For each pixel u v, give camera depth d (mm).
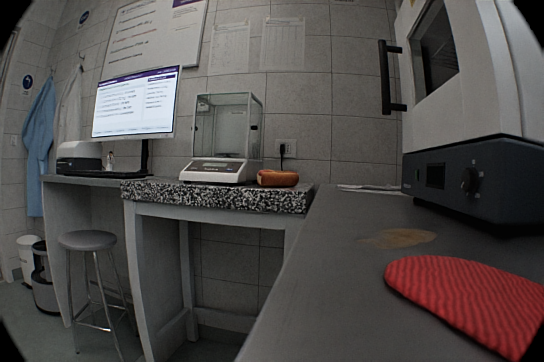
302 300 121
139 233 895
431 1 342
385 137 1157
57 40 1559
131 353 1098
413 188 526
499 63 193
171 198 815
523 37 175
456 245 203
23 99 1428
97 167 1292
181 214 839
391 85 1135
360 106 1170
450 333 78
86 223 1411
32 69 1444
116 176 937
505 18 179
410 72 523
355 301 118
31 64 1413
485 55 207
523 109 189
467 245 200
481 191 247
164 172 1367
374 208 449
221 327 1360
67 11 1544
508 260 145
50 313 1155
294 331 93
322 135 1210
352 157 1191
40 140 1495
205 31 1287
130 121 1137
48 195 1097
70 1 1540
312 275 153
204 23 1278
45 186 1073
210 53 1287
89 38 1464
